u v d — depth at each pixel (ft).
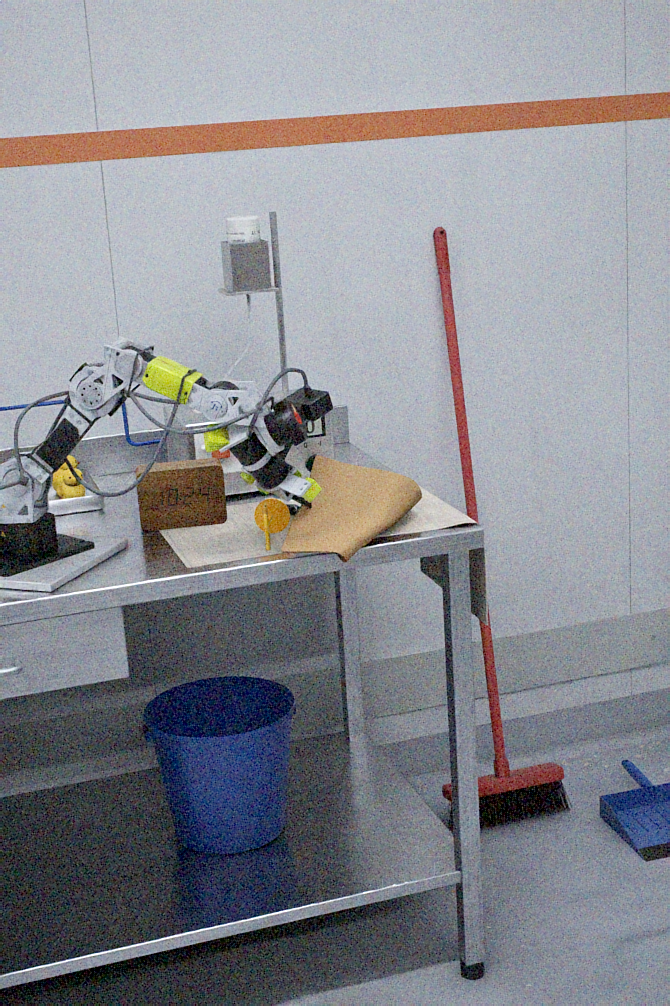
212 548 7.989
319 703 10.884
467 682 8.342
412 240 10.278
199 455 8.818
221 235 9.852
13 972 7.934
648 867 9.958
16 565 7.668
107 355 7.418
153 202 9.660
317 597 10.700
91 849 9.184
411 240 10.276
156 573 7.645
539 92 10.310
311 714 10.885
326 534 7.778
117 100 9.435
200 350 9.994
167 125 9.570
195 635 10.475
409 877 8.628
